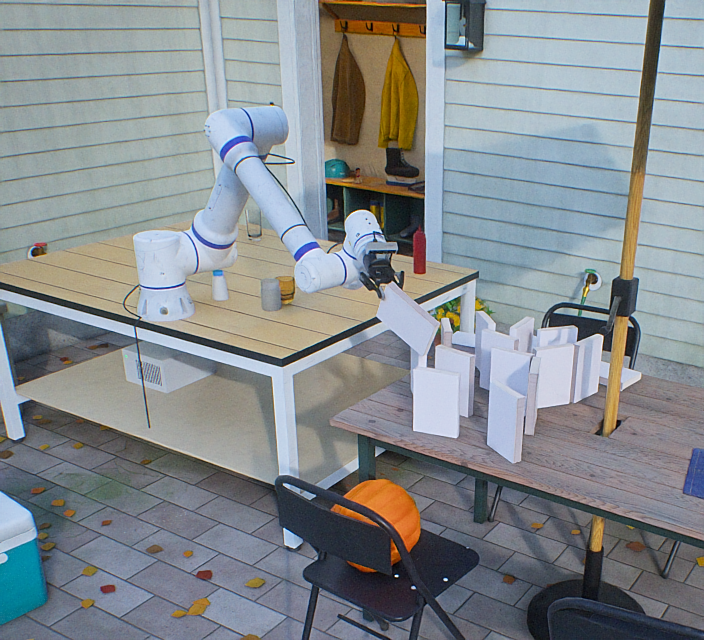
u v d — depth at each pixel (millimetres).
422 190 6863
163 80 5068
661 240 4368
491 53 4446
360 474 2653
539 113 4442
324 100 7420
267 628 2840
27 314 4703
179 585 3025
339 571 2358
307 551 3239
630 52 4108
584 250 4594
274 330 3105
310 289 2601
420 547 2476
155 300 3124
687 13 3920
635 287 2394
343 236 7448
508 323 4991
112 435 4007
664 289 4455
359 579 2330
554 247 4673
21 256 4586
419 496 3627
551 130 4440
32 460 3769
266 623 2862
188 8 5093
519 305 4912
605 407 2568
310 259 2595
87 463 3765
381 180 7315
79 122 4674
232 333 3061
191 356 3943
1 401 3821
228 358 3008
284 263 3871
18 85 4346
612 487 2255
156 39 4958
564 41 4244
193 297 3398
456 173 4805
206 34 5231
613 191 4396
